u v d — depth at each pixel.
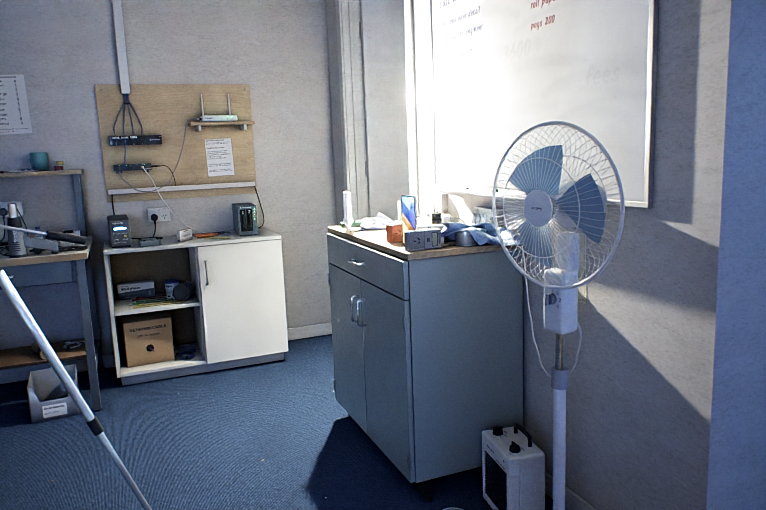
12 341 3.446
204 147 3.672
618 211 1.739
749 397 1.564
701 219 1.492
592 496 1.960
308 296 4.047
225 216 3.783
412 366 2.055
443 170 2.627
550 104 1.946
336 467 2.408
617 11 1.656
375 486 2.263
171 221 3.671
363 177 3.769
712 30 1.416
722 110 1.412
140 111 3.519
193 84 3.603
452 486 2.244
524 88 2.060
